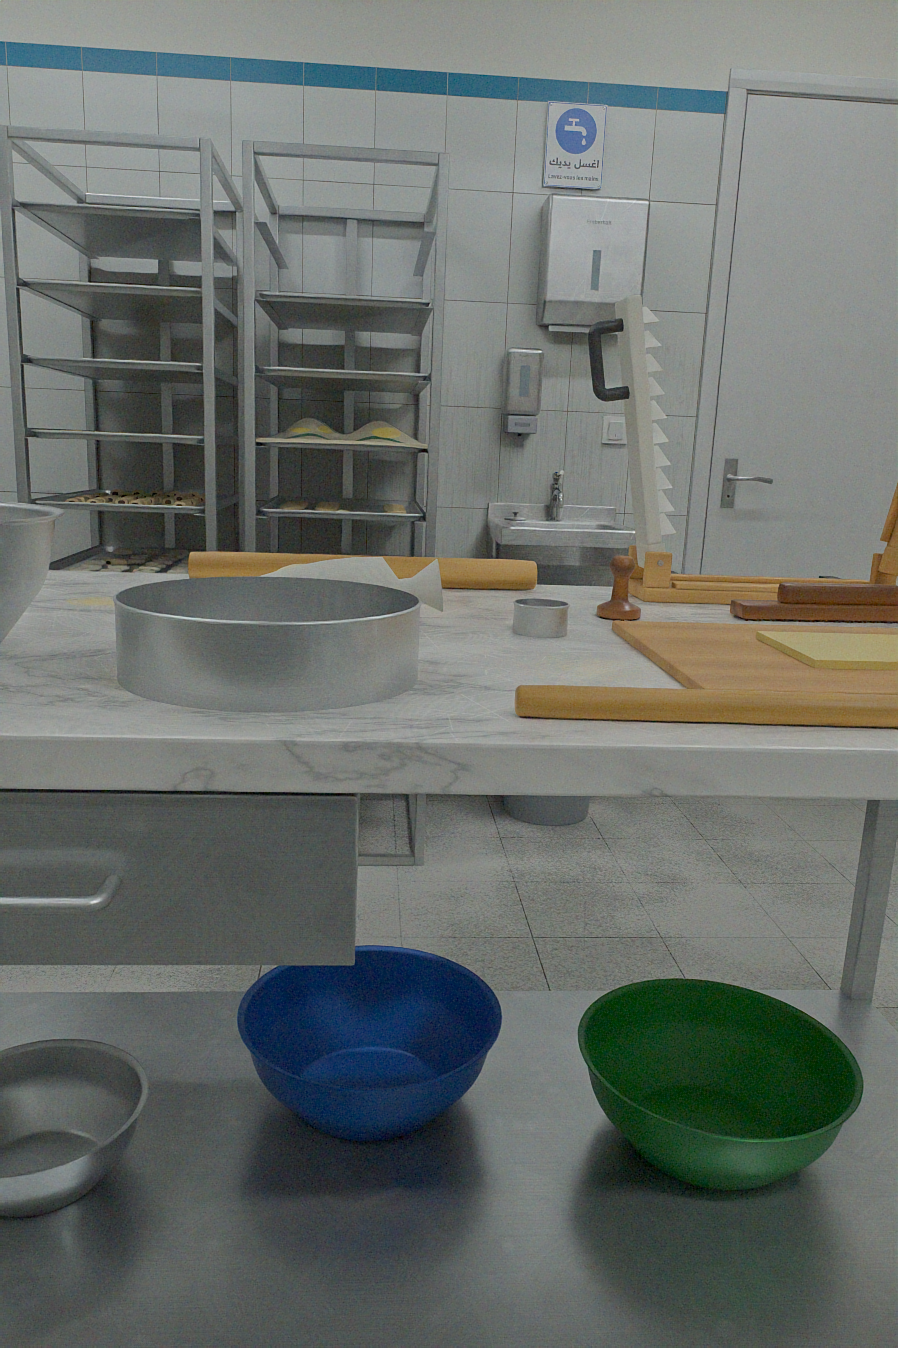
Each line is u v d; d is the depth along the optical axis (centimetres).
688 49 284.2
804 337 305.3
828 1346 103.2
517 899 248.7
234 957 74.7
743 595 142.2
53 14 271.1
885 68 289.0
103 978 205.2
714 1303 107.9
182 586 95.7
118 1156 118.2
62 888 72.5
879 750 73.5
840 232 298.9
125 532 304.3
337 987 153.1
